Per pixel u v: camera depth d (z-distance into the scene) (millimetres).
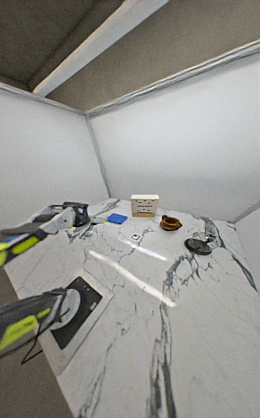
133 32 732
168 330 276
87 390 208
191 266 433
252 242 467
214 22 583
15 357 543
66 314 245
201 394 201
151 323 289
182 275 402
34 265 464
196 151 510
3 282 888
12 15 760
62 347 243
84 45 269
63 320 235
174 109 442
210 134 443
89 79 1050
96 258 485
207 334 267
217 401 194
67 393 206
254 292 344
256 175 466
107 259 478
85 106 1263
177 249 514
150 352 246
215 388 205
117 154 750
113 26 228
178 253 493
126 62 848
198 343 255
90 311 299
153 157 636
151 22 673
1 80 1274
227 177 525
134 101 488
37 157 554
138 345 256
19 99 429
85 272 414
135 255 492
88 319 291
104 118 611
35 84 1372
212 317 295
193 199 711
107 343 260
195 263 444
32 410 426
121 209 941
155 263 451
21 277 418
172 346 252
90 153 789
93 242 579
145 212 755
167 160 608
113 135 660
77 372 226
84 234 644
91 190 958
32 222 209
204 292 349
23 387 470
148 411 189
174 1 594
